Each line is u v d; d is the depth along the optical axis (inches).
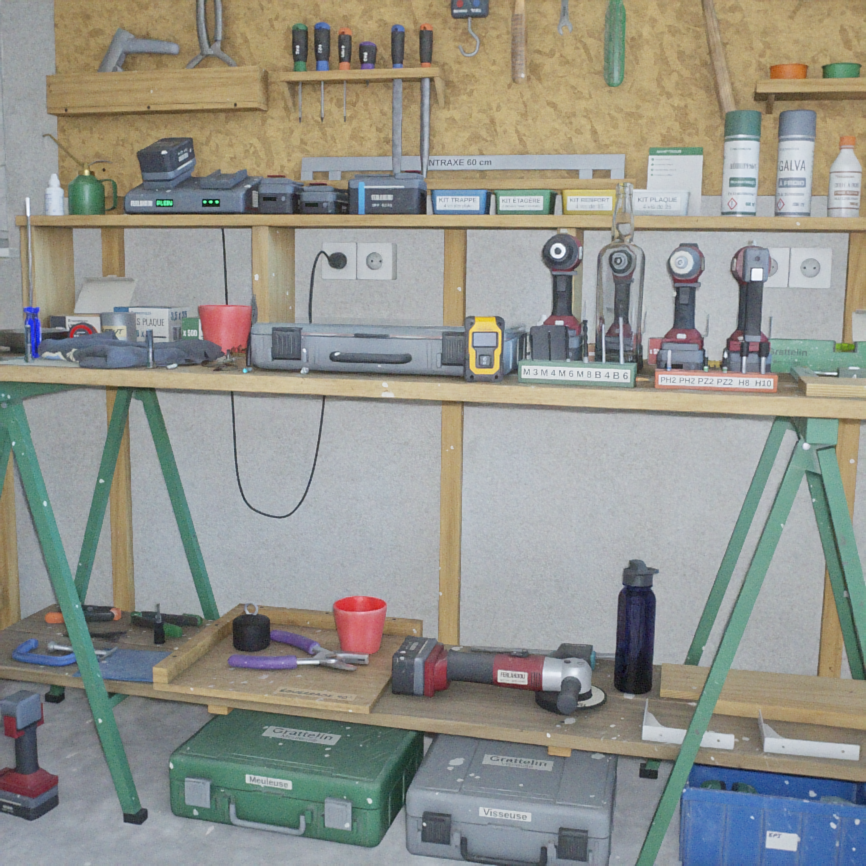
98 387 100.06
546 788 73.78
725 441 86.90
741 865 71.45
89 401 100.51
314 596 97.80
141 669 80.78
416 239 90.66
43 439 102.33
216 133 91.64
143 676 79.29
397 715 73.83
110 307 94.71
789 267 82.33
